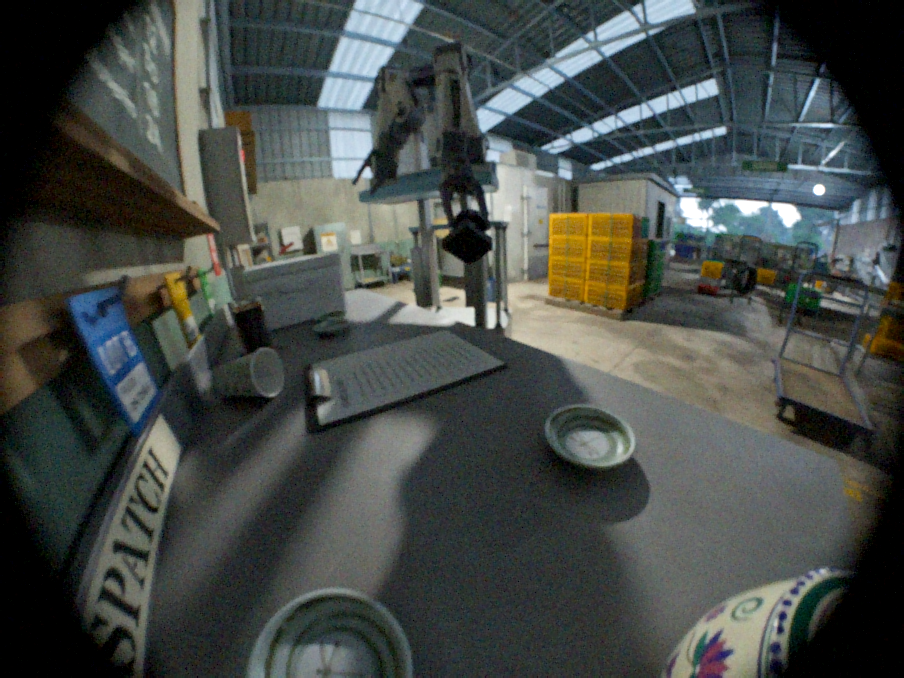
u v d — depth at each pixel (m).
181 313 0.340
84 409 0.141
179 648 0.088
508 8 2.851
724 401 1.497
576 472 0.237
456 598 0.145
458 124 0.555
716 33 2.588
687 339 2.519
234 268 1.219
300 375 0.462
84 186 0.117
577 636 0.113
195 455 0.264
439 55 0.524
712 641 0.058
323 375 0.434
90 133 0.081
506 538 0.185
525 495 0.221
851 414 0.818
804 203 8.205
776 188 7.863
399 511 0.214
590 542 0.171
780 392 1.161
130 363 0.173
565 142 8.422
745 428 0.239
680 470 0.213
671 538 0.157
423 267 1.266
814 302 2.863
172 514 0.184
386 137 0.646
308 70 3.437
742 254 5.711
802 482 0.153
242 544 0.172
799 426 1.096
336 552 0.176
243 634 0.109
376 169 0.939
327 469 0.259
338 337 0.637
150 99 0.285
